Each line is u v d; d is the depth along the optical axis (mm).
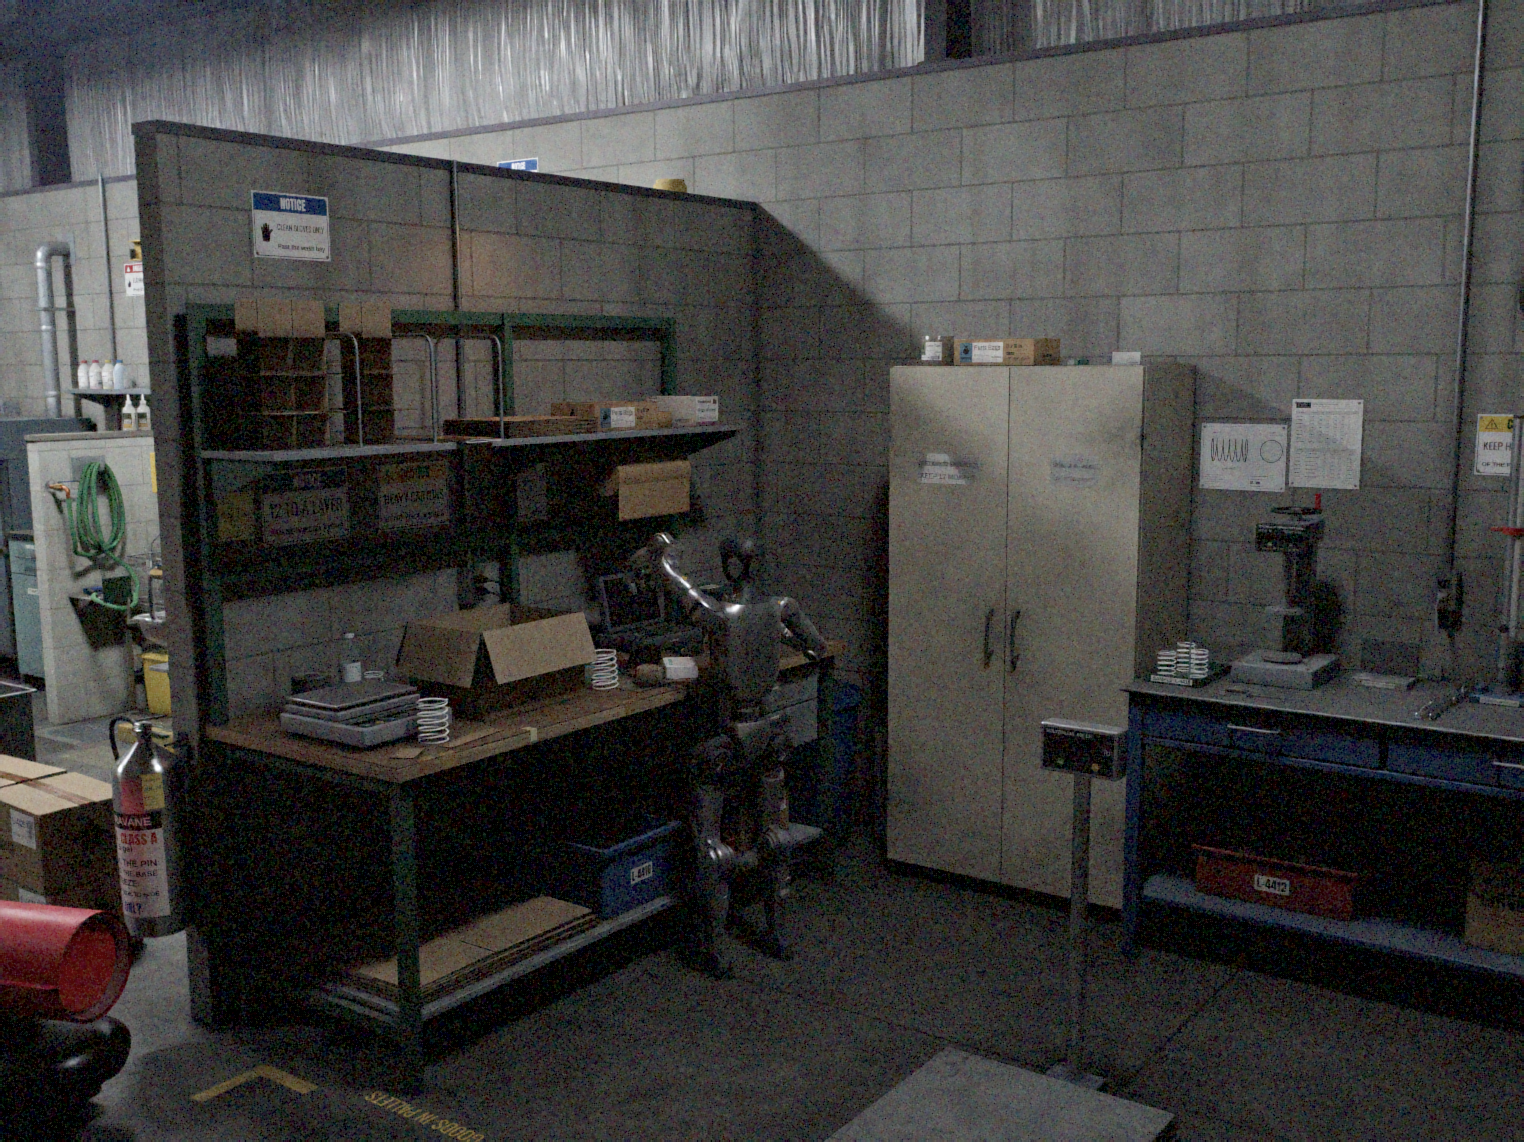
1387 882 4651
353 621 4439
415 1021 3732
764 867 4580
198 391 3884
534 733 3952
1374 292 4577
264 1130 3585
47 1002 3348
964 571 4999
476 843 4924
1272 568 4862
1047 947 4666
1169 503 4816
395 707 3932
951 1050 3775
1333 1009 4210
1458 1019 4142
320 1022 4170
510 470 4816
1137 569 4644
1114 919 4896
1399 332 4549
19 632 8452
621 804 4965
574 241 5071
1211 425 4920
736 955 4620
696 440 5422
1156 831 4960
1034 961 4559
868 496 5737
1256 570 4893
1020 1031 4085
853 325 5684
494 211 4764
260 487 4138
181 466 3938
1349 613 4736
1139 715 4453
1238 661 4514
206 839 4091
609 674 4483
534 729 3951
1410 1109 3648
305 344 3903
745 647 4330
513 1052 3981
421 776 3644
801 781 5511
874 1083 3796
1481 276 4398
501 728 3963
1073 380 4688
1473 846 4603
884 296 5589
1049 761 3622
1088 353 5143
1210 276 4865
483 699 4017
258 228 4068
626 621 5104
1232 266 4820
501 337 4758
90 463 7611
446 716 3834
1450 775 3963
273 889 4284
